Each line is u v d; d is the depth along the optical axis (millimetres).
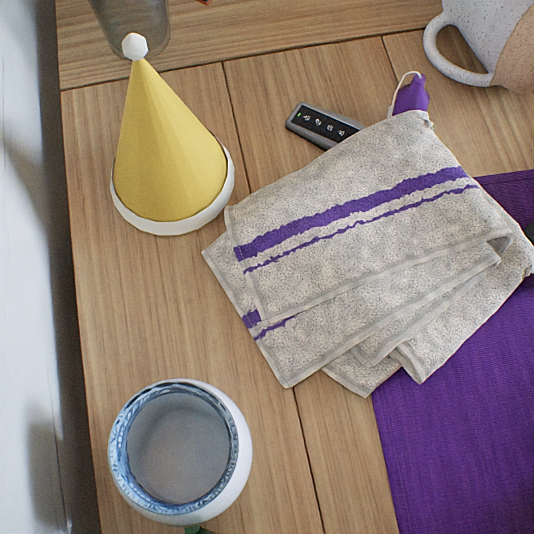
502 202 504
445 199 464
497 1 497
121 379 458
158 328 472
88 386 456
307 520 419
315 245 460
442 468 428
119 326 473
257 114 543
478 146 527
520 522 413
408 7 588
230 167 508
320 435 440
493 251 451
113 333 471
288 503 424
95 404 451
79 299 482
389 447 434
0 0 486
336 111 543
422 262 452
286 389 453
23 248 443
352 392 451
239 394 452
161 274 488
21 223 449
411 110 498
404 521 415
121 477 353
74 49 576
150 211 480
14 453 351
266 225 468
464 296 457
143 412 386
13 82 488
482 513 416
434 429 438
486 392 447
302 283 459
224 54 569
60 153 614
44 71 604
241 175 520
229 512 422
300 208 471
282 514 421
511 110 541
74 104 551
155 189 460
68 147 534
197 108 547
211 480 414
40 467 389
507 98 546
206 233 501
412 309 441
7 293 393
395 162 476
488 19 502
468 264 453
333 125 524
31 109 531
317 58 565
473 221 454
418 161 474
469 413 441
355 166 480
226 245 477
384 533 415
